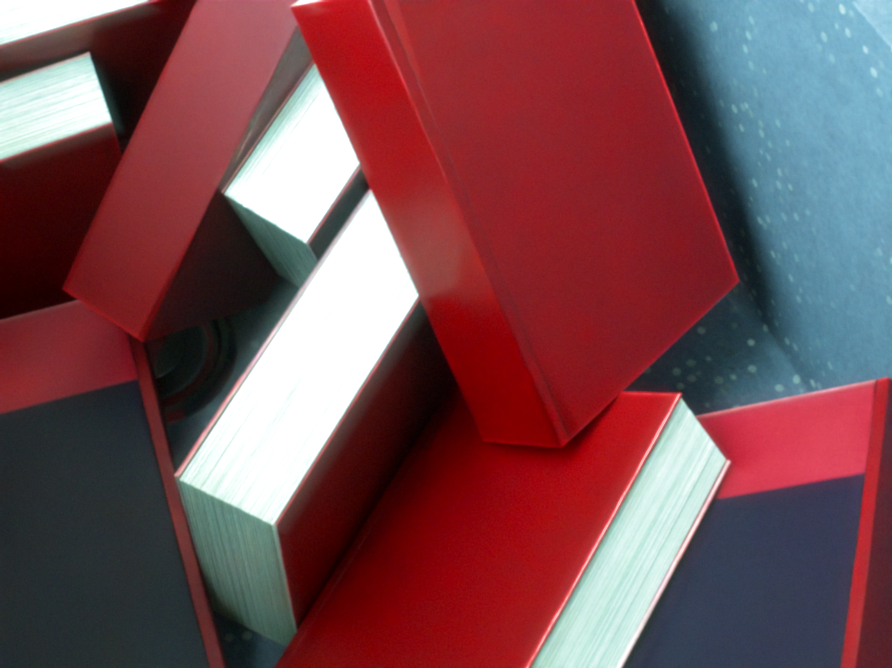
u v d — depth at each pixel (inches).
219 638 29.66
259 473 26.28
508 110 26.77
